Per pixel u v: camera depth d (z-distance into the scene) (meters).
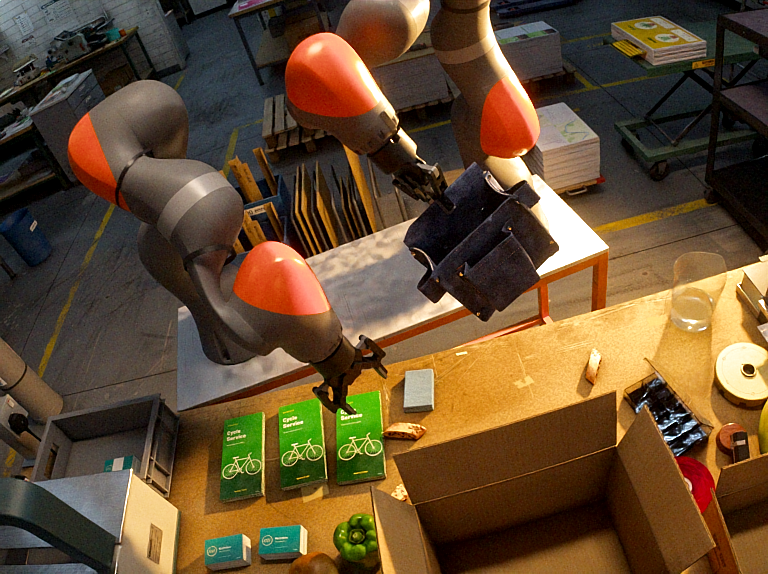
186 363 1.443
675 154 2.667
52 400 2.627
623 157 3.038
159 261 1.174
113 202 0.815
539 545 0.860
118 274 3.502
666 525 0.608
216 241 0.791
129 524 0.877
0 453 2.540
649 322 1.138
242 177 2.890
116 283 3.428
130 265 3.542
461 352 1.221
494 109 1.135
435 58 3.623
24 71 6.165
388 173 0.895
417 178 0.904
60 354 3.036
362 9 0.848
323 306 0.822
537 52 3.639
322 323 0.823
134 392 2.640
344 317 1.421
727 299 1.117
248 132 4.618
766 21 1.773
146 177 0.777
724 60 2.258
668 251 2.421
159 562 0.921
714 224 2.462
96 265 3.679
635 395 1.021
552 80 3.965
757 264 1.076
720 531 0.697
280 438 1.153
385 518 0.682
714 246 2.361
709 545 0.520
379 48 0.889
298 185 2.833
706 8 4.551
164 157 0.905
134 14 6.301
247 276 0.769
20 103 4.811
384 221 2.738
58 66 6.184
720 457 0.871
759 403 0.910
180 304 3.073
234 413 1.254
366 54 0.902
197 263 0.781
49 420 1.230
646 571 0.690
